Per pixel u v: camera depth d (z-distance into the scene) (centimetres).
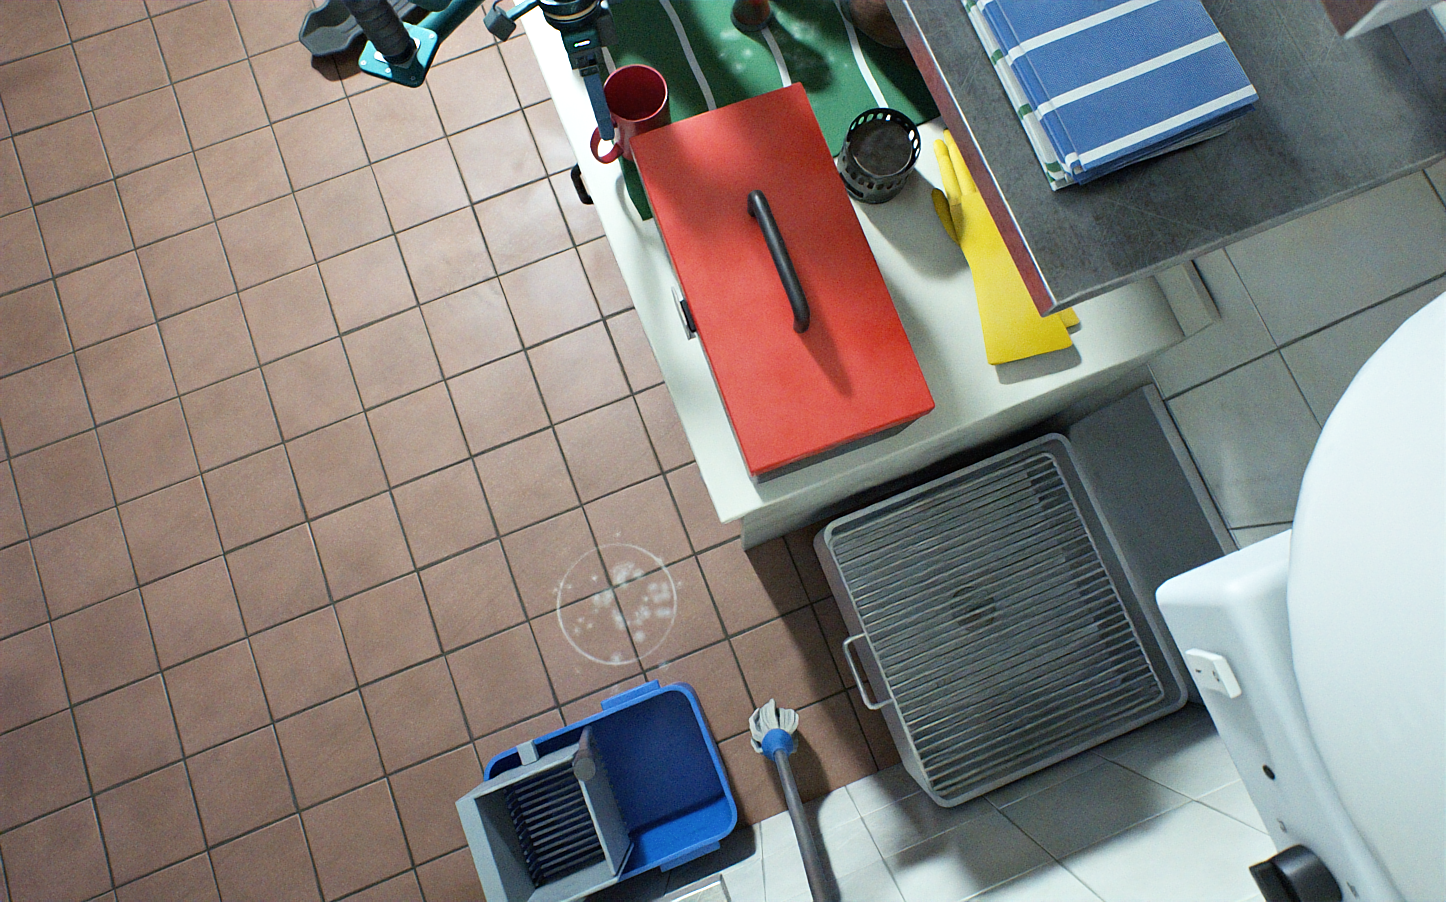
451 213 205.7
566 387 197.6
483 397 197.3
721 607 188.6
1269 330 93.5
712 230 90.9
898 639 164.3
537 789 178.5
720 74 112.1
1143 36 63.2
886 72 112.0
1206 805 106.5
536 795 176.6
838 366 88.1
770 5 113.9
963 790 139.6
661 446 195.0
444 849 180.0
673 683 182.0
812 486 102.6
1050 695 139.2
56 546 192.0
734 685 185.5
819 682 185.5
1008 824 125.1
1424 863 35.0
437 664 186.7
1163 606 50.0
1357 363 83.6
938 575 142.8
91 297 202.5
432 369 198.6
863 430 87.0
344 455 195.2
